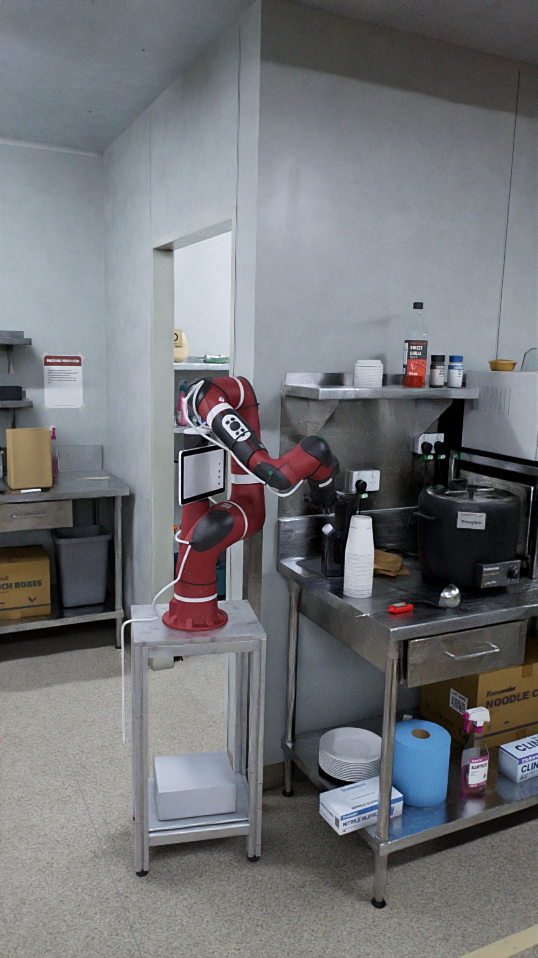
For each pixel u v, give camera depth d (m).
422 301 2.672
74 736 3.085
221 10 2.332
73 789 2.718
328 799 2.229
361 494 2.643
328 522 2.629
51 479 3.774
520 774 2.451
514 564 2.299
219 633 2.217
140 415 3.692
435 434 2.765
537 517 2.409
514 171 2.751
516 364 2.920
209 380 2.213
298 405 2.521
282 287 2.421
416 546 2.817
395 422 2.710
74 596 3.958
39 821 2.531
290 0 2.254
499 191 2.737
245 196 2.409
